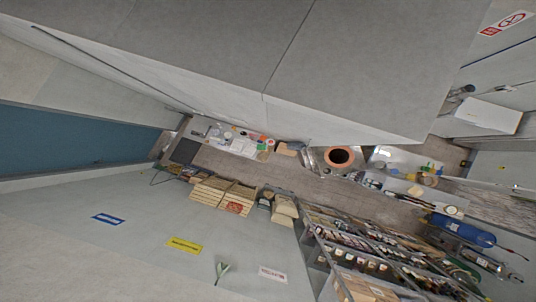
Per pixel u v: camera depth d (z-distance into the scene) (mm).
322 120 570
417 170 1990
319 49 495
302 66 491
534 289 1713
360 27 502
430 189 1599
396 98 483
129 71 785
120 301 787
